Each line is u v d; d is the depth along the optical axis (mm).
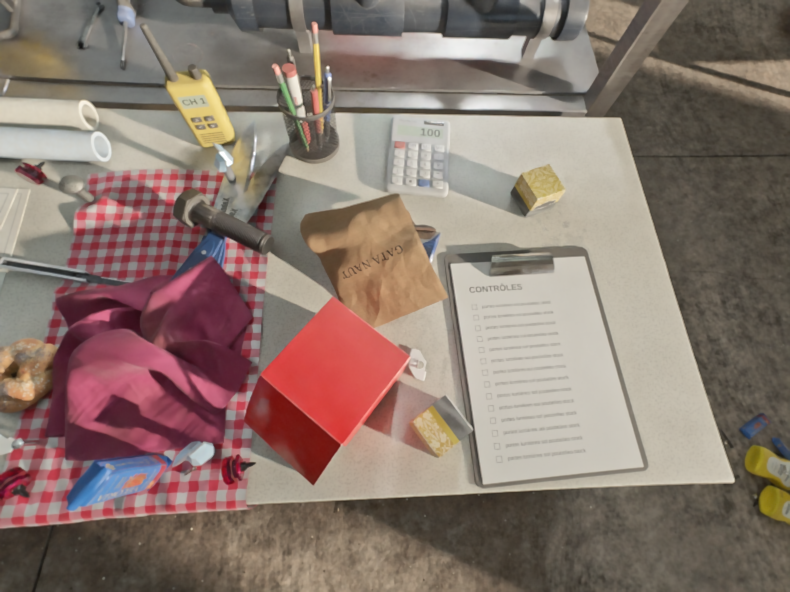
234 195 569
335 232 505
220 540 1194
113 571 1155
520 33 694
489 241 588
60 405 461
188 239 559
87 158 578
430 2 649
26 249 542
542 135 668
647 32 588
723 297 1587
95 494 348
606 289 571
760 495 1305
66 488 444
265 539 1201
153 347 442
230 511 1222
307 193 600
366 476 466
